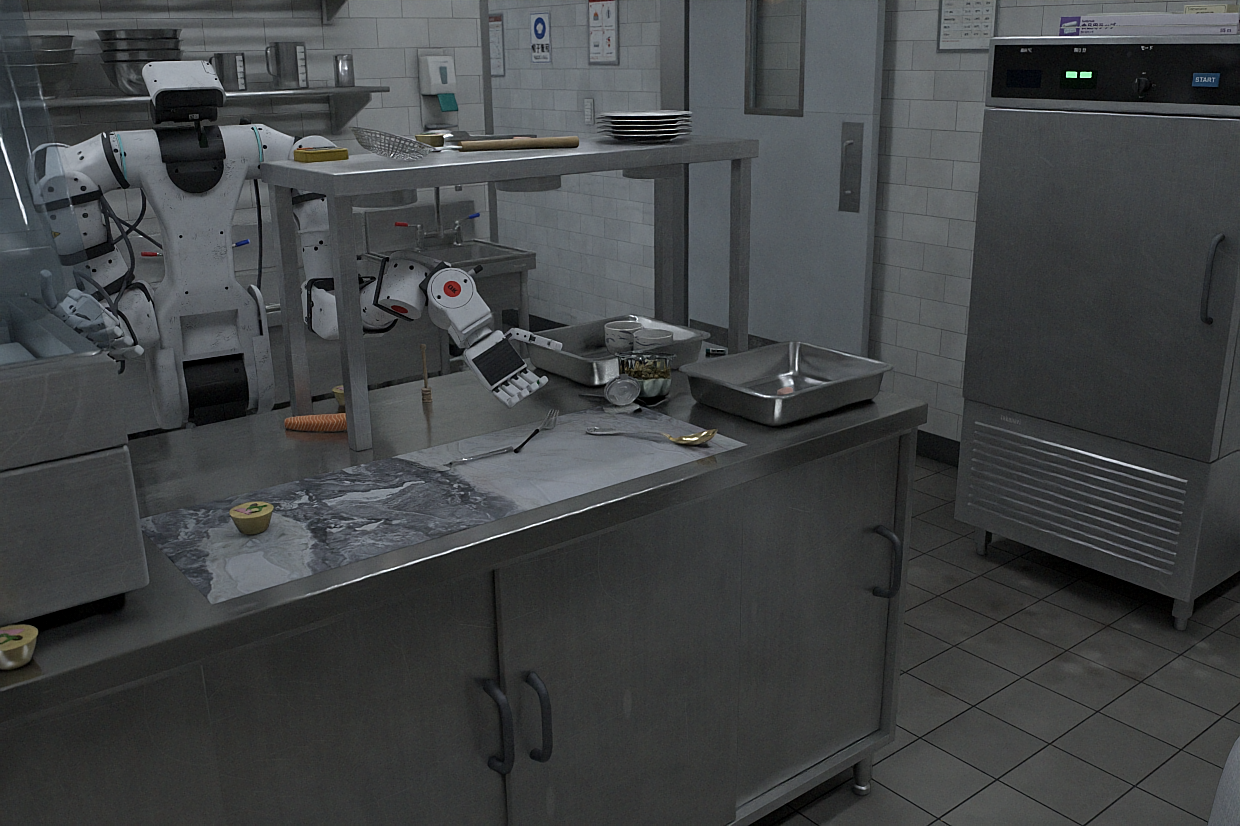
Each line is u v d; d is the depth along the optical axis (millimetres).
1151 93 2628
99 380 1238
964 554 3406
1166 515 2822
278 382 3249
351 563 1433
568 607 1646
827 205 4197
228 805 1396
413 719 1544
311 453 1834
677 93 4756
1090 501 2986
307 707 1435
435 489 1672
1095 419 2916
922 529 3589
